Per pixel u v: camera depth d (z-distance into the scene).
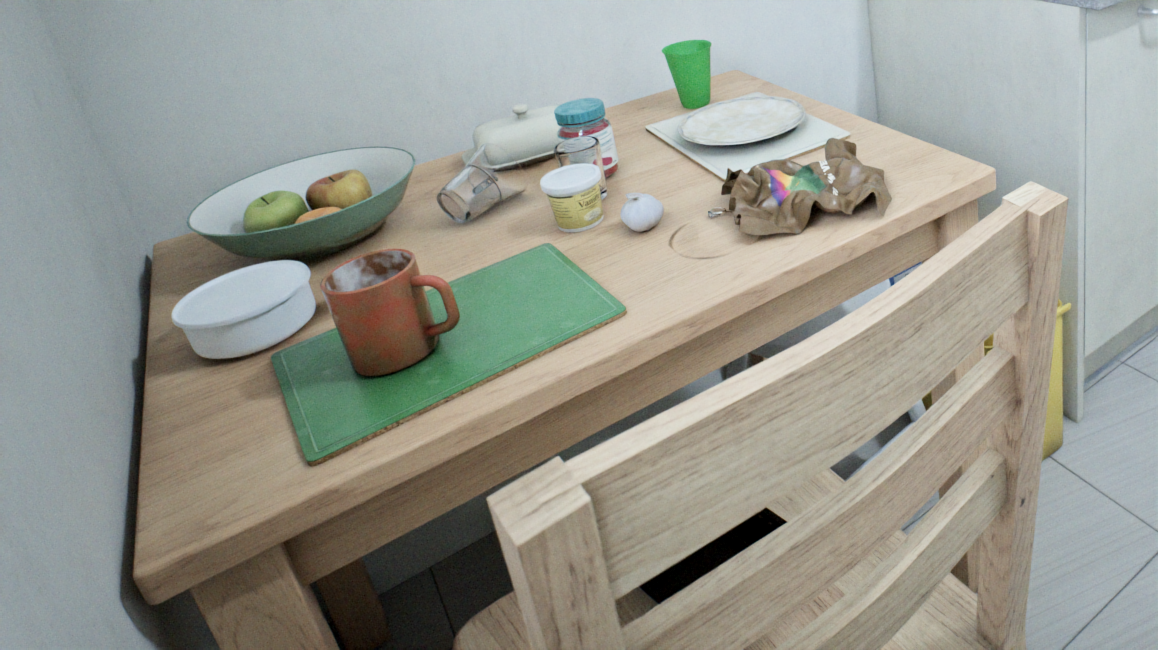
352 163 1.170
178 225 1.155
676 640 0.460
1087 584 1.356
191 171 1.150
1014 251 0.585
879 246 1.002
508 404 0.748
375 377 0.786
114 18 1.064
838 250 0.960
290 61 1.193
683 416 0.418
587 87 1.480
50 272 0.715
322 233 0.985
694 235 1.008
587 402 0.844
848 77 1.854
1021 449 0.679
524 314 0.866
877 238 0.996
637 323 0.844
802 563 0.506
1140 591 1.336
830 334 0.471
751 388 0.433
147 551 0.621
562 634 0.387
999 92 1.588
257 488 0.673
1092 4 1.356
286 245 0.973
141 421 0.820
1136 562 1.386
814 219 1.020
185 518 0.649
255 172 1.197
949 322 0.535
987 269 0.561
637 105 1.475
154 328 0.915
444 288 0.789
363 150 1.173
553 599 0.377
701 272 0.926
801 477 0.467
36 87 0.888
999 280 0.576
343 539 0.723
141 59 1.090
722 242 0.986
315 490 0.665
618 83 1.515
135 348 0.897
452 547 1.518
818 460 0.472
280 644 0.691
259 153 1.195
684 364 0.909
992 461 0.692
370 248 1.049
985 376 0.626
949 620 0.831
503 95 1.391
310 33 1.200
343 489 0.675
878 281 1.072
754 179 1.065
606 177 1.192
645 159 1.242
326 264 1.019
